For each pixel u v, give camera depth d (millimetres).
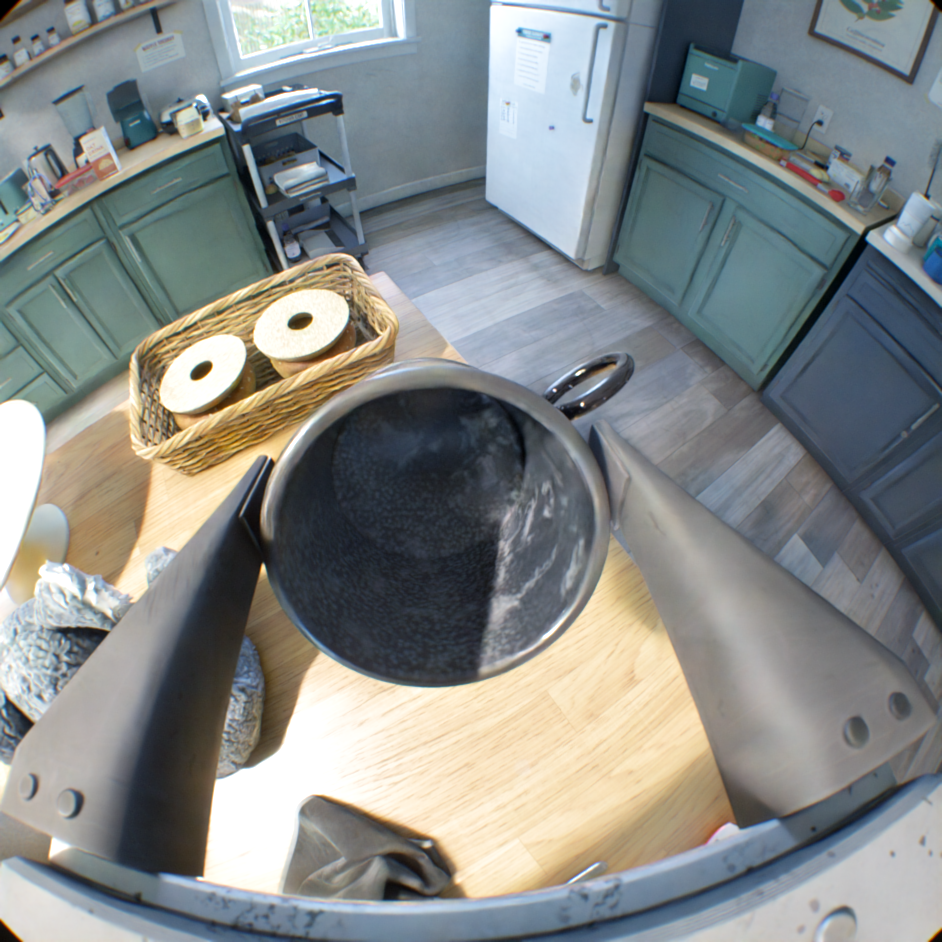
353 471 162
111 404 1606
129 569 336
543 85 1344
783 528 1338
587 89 1156
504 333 1773
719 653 58
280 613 326
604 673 306
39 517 332
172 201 1248
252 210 1893
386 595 139
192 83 1218
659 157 1344
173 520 363
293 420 409
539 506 147
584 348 1739
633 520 91
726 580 63
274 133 1669
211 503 374
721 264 1403
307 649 313
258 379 442
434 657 115
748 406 1611
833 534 1320
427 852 231
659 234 1585
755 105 1105
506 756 276
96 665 51
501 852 238
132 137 1112
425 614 136
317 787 259
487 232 2192
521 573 138
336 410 85
